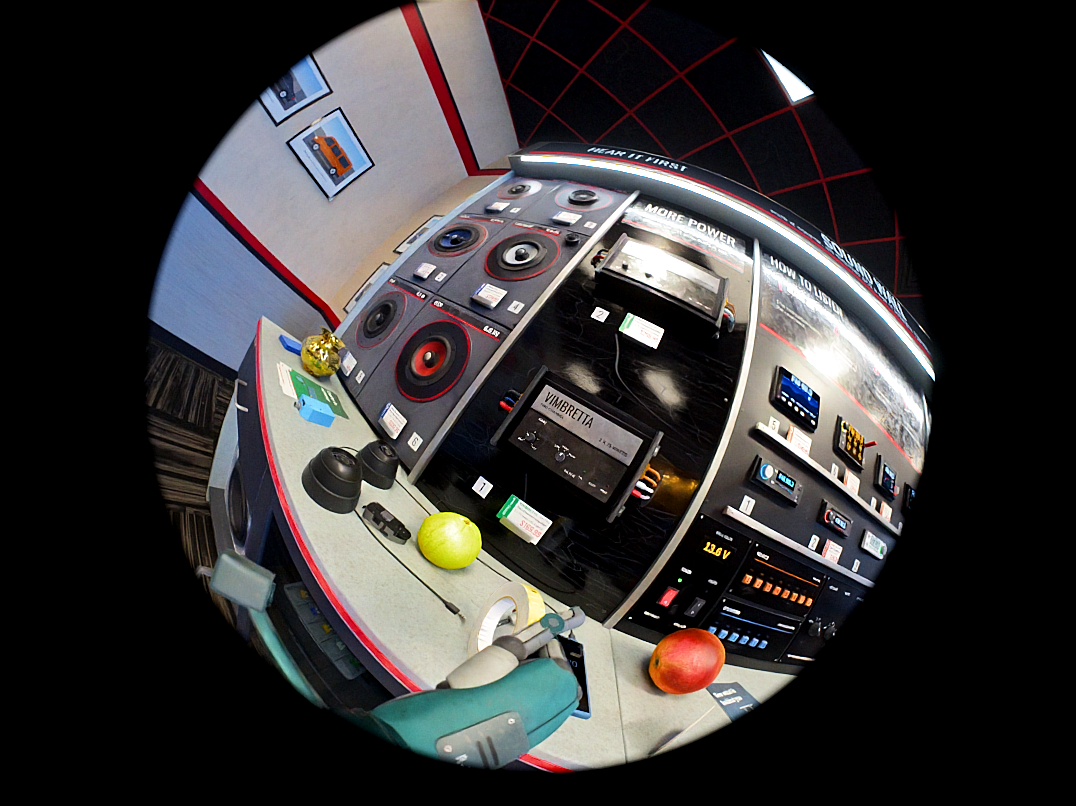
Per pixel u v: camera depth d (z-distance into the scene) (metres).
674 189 0.688
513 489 0.461
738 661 0.164
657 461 0.431
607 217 0.744
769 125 0.549
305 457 0.260
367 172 1.130
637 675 0.163
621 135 1.437
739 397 0.427
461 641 0.158
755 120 0.596
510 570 0.393
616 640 0.261
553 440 0.433
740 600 0.252
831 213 0.657
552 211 0.808
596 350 0.548
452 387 0.576
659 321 0.548
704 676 0.102
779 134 0.548
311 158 0.699
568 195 0.823
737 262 0.581
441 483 0.489
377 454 0.381
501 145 1.900
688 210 0.717
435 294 0.726
